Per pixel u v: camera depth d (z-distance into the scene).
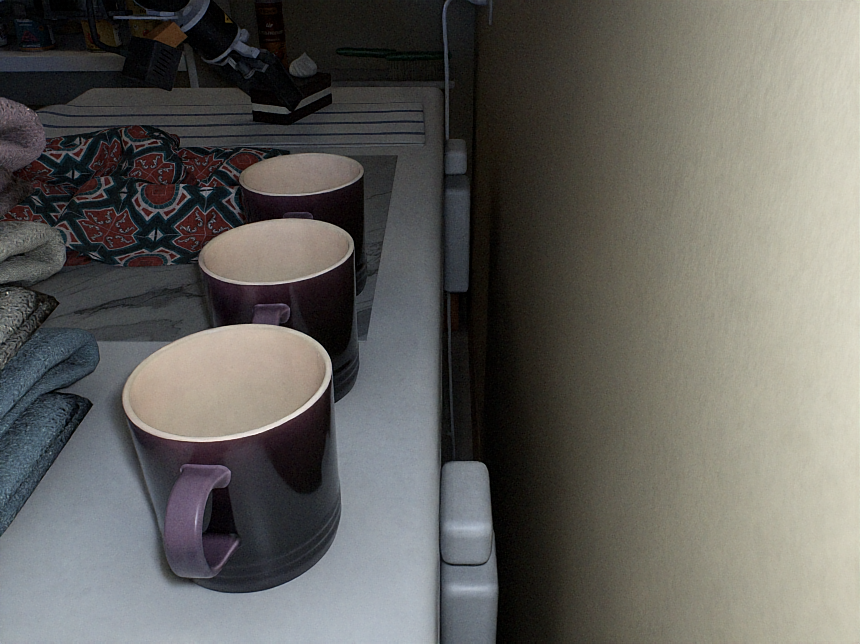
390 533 0.380
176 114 1.018
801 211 0.151
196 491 0.289
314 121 0.985
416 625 0.336
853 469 0.132
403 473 0.418
